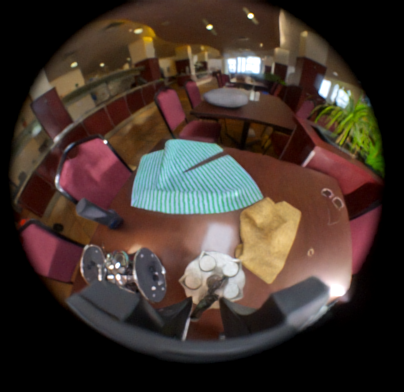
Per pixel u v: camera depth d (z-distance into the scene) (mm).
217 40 2567
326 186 274
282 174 338
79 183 366
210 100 721
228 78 3353
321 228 194
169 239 251
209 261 125
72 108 2051
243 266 194
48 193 994
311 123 399
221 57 7439
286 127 554
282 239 203
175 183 355
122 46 1730
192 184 347
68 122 1198
